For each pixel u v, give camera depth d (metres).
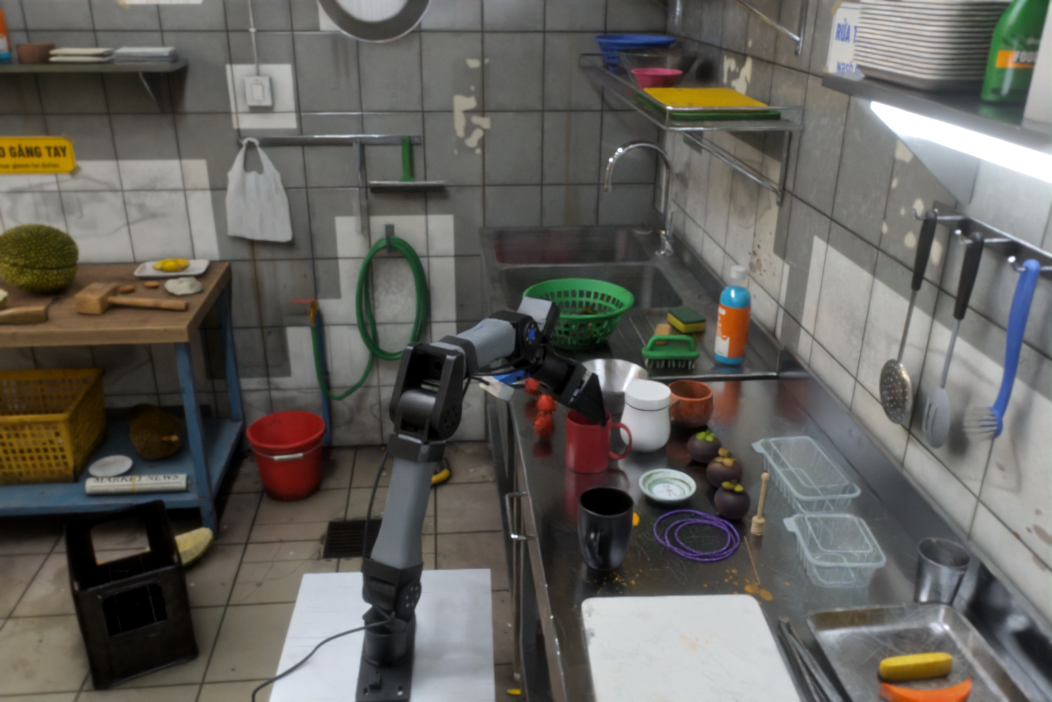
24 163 2.862
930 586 1.240
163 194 2.947
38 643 2.395
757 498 1.519
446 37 2.837
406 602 1.255
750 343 2.135
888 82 1.165
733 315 1.963
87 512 2.966
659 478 1.553
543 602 1.419
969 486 1.289
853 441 1.612
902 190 1.449
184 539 2.737
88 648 2.196
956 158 1.236
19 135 2.830
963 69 1.049
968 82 1.058
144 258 3.026
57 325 2.504
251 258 3.062
